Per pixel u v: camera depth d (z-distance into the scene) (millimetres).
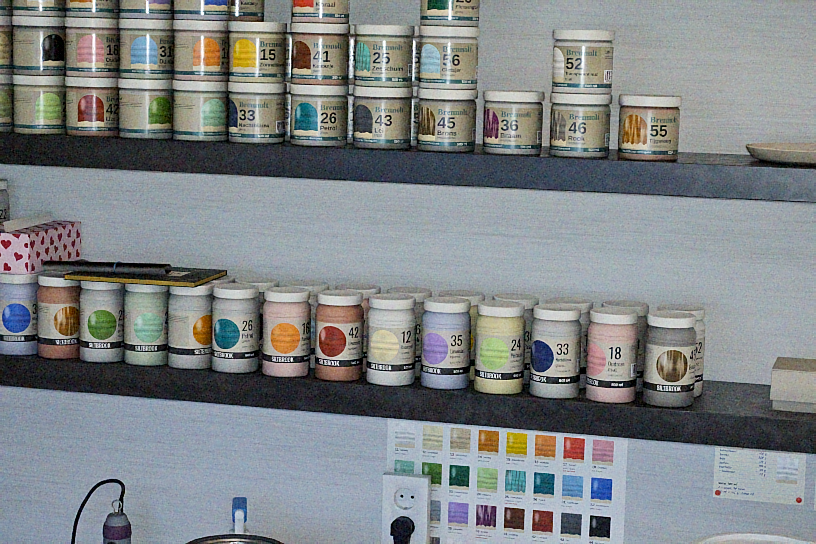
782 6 2819
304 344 2864
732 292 2899
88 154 2888
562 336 2728
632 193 2660
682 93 2879
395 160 2751
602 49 2669
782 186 2600
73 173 3185
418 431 3073
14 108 2940
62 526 3283
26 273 2977
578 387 2766
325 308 2831
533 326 2753
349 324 2827
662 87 2886
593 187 2674
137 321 2915
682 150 2891
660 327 2695
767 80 2840
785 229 2863
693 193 2636
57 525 3285
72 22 2877
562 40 2681
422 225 3024
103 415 3231
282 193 3084
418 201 3020
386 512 3083
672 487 2967
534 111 2714
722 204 2885
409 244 3034
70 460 3260
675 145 2674
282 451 3146
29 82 2909
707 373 2927
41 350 2973
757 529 2938
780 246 2869
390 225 3039
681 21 2864
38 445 3274
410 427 3076
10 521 3310
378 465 3101
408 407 2798
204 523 3205
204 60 2830
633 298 2943
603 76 2677
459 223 3006
